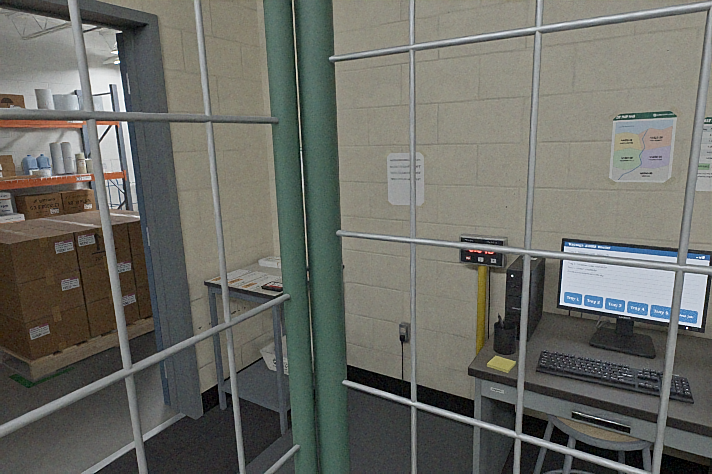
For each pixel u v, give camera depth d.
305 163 0.336
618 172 1.872
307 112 0.323
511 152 2.083
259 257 2.891
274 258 2.759
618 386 1.417
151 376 3.039
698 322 1.561
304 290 0.349
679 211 1.789
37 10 1.840
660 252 1.599
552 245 2.066
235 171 2.657
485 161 2.154
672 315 0.239
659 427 0.253
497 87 2.060
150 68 2.168
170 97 2.251
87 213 4.047
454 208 2.281
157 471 2.155
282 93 0.315
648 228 1.855
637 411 1.316
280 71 0.312
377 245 2.567
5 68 6.409
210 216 2.528
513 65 2.006
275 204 2.919
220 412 2.610
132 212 4.023
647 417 1.305
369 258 2.613
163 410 2.647
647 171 1.818
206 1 2.385
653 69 1.745
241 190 2.710
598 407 1.372
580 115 1.906
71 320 3.211
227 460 2.215
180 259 2.368
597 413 1.397
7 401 2.790
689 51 1.678
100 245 3.341
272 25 0.306
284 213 0.333
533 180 0.263
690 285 1.561
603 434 1.406
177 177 2.324
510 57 2.007
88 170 6.628
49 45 6.856
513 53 1.997
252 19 2.671
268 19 0.306
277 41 0.308
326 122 0.325
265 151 2.857
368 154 2.484
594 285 1.730
